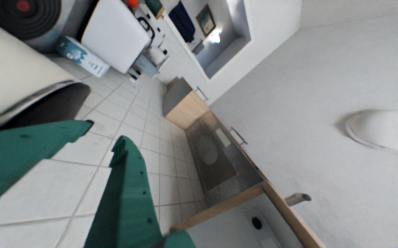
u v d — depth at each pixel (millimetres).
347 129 783
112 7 351
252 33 1461
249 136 1261
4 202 139
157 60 713
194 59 1459
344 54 1062
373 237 550
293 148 942
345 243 588
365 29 1056
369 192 618
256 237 165
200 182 536
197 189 486
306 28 1545
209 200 462
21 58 65
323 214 678
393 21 948
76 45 350
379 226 554
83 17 349
